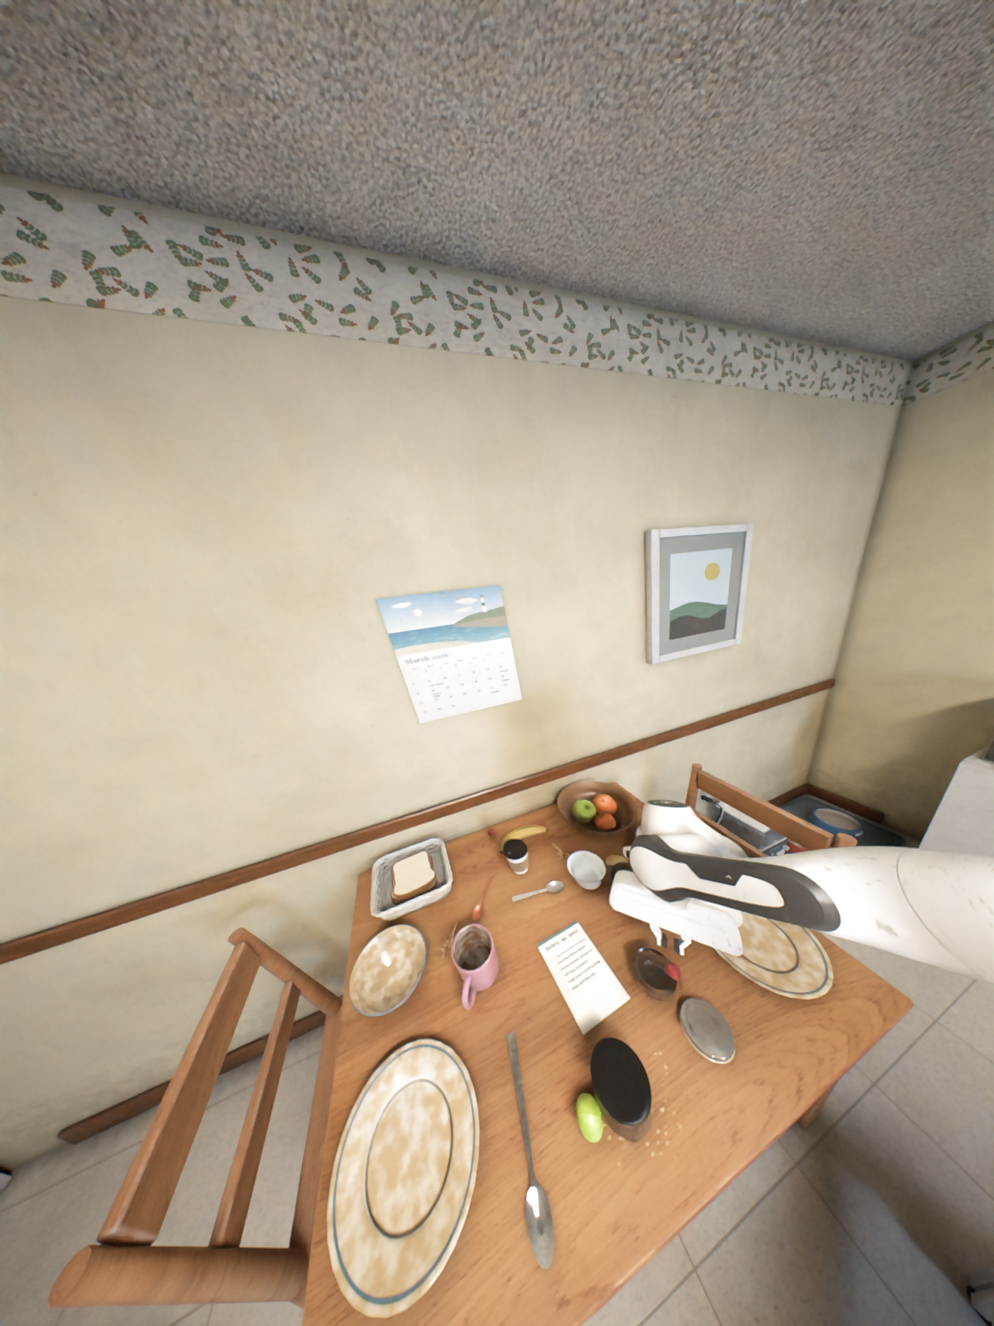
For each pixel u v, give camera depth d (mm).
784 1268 543
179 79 320
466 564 689
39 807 560
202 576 540
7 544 454
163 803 627
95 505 472
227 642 582
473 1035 492
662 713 1070
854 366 893
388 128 370
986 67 384
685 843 441
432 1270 313
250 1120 463
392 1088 443
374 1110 425
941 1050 755
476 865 813
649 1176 356
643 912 528
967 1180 598
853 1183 609
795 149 436
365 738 731
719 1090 409
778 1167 635
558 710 907
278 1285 400
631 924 623
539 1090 428
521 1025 496
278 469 531
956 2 335
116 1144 776
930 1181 601
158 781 612
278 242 454
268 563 566
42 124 336
